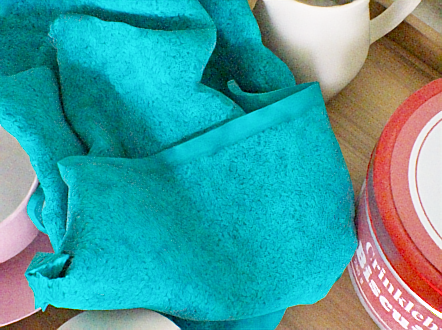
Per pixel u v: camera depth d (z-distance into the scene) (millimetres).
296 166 392
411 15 497
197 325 413
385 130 384
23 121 385
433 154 378
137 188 385
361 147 479
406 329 397
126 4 399
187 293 361
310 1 490
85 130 410
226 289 380
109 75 415
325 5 488
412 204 364
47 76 417
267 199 389
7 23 467
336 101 496
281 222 389
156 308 353
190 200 403
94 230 336
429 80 506
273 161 389
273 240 389
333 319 424
